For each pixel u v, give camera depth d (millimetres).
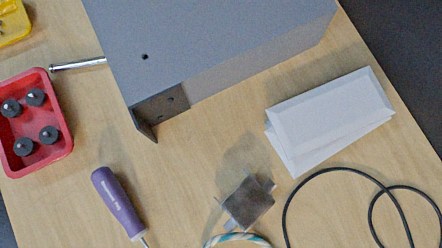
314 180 397
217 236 365
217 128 415
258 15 353
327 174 399
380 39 408
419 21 337
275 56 402
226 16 354
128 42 348
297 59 435
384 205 389
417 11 334
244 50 344
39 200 397
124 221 367
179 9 357
